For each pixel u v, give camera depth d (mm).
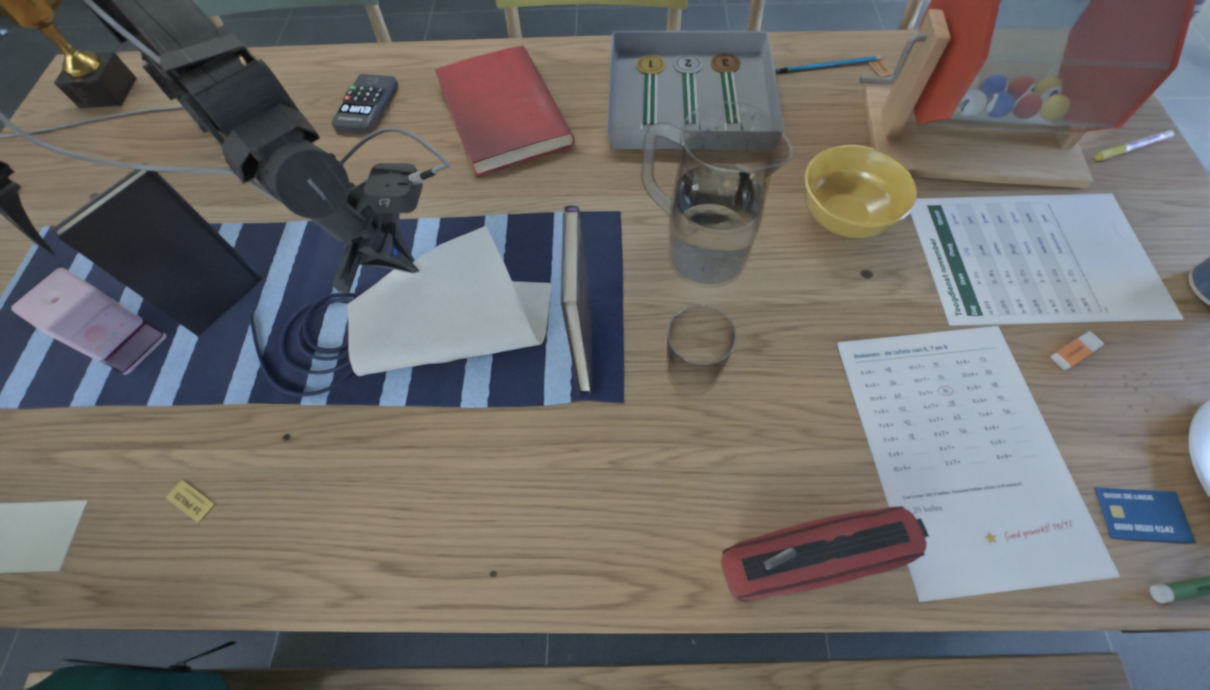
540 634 1219
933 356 670
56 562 591
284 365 690
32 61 2235
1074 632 1183
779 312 705
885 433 628
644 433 638
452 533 593
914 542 521
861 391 652
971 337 680
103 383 686
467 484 617
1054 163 786
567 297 487
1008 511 584
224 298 717
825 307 706
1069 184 779
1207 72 1988
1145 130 833
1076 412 631
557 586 566
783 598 553
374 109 878
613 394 658
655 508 598
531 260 751
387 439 644
